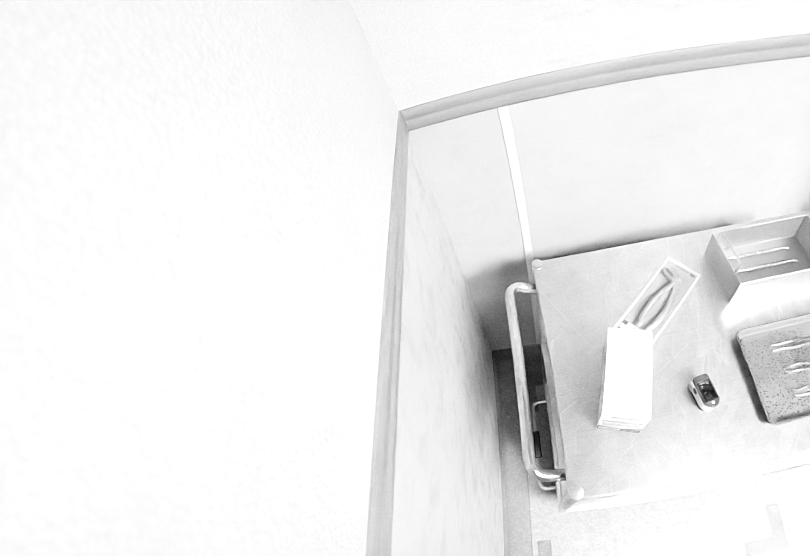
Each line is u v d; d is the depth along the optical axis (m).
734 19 0.469
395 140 0.641
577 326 0.693
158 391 0.149
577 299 0.725
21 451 0.088
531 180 0.831
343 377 0.319
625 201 0.856
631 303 0.675
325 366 0.295
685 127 0.667
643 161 0.754
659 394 0.561
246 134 0.244
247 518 0.179
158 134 0.170
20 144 0.101
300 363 0.263
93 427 0.116
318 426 0.267
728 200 0.810
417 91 0.673
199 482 0.157
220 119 0.219
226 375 0.193
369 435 0.343
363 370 0.359
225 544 0.159
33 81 0.105
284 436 0.228
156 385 0.149
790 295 0.540
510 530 1.198
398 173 0.591
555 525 1.153
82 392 0.115
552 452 1.311
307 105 0.340
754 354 0.519
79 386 0.114
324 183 0.350
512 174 0.818
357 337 0.361
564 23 0.541
